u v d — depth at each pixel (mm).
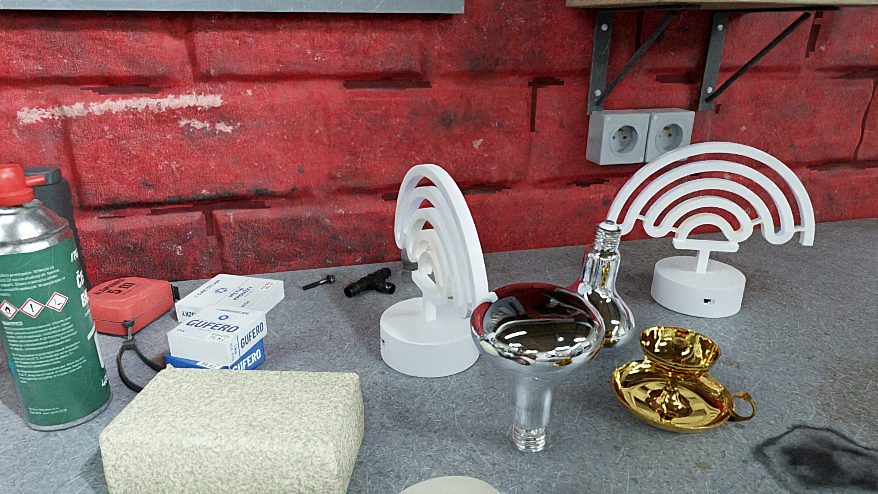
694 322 638
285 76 705
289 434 370
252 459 366
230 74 688
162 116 684
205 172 716
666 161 639
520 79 783
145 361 551
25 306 424
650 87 833
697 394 509
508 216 843
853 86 914
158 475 375
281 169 740
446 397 508
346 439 392
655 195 892
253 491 374
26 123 652
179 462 371
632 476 420
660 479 418
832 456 438
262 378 428
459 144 787
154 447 369
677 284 651
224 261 766
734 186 637
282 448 363
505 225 847
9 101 644
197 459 369
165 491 380
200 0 628
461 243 473
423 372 533
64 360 450
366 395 510
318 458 362
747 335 612
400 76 744
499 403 500
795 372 547
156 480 377
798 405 500
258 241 766
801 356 574
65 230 441
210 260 766
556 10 756
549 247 878
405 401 502
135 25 645
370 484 411
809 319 647
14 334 431
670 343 505
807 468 426
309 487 370
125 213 720
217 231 756
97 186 693
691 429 448
